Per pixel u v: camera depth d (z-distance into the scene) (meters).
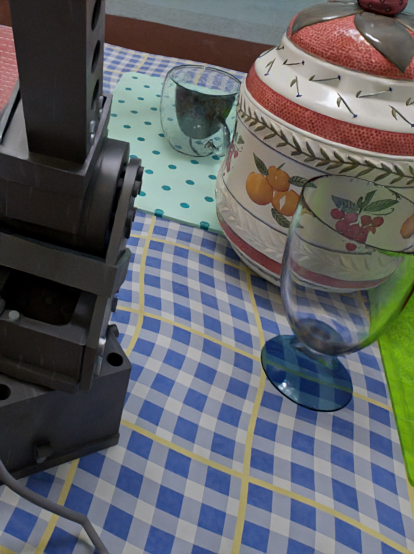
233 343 0.451
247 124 0.482
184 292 0.495
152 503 0.338
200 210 0.597
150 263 0.524
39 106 0.277
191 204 0.605
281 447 0.378
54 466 0.351
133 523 0.327
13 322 0.317
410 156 0.415
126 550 0.315
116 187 0.329
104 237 0.323
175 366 0.426
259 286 0.511
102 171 0.324
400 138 0.411
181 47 1.059
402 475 0.369
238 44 1.025
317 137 0.428
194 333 0.456
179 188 0.630
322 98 0.431
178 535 0.324
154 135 0.732
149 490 0.345
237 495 0.347
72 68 0.249
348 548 0.327
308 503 0.347
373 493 0.357
